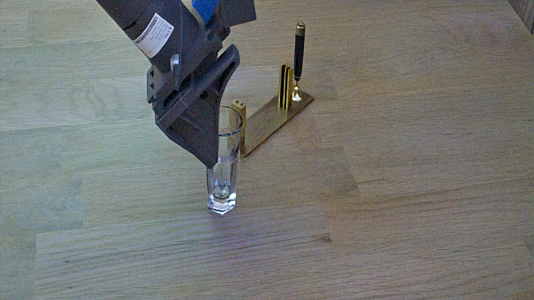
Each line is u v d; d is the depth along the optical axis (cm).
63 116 102.5
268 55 113.9
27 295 82.4
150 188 94.1
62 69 109.4
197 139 84.9
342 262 87.4
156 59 80.5
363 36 118.4
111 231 89.1
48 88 106.4
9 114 102.3
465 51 116.9
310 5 123.7
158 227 89.8
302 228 90.7
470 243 90.3
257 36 117.1
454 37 119.3
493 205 94.7
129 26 78.9
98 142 99.3
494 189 96.7
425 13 123.6
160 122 81.2
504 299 84.9
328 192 95.0
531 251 89.9
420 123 104.8
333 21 120.9
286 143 100.8
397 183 96.6
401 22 121.5
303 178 96.5
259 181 95.8
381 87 109.9
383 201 94.4
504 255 89.3
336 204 93.7
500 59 115.9
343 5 124.2
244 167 97.4
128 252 87.0
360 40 117.6
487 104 108.3
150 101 82.5
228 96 106.9
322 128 103.2
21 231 88.5
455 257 88.7
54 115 102.6
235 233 89.7
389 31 119.7
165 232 89.3
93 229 89.2
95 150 98.3
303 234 90.1
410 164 99.1
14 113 102.5
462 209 94.0
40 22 117.1
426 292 85.1
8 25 116.2
